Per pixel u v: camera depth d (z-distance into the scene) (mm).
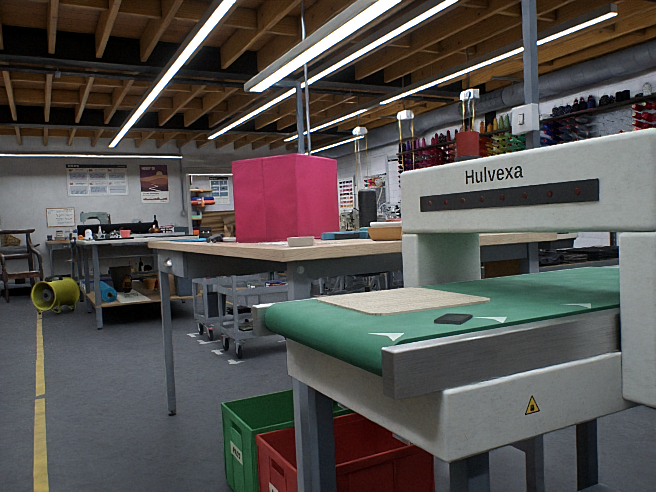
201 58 5421
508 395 757
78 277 7863
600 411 844
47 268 9610
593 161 881
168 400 2868
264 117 8530
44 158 9549
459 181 1163
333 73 5787
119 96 6397
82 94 6390
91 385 3524
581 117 5844
